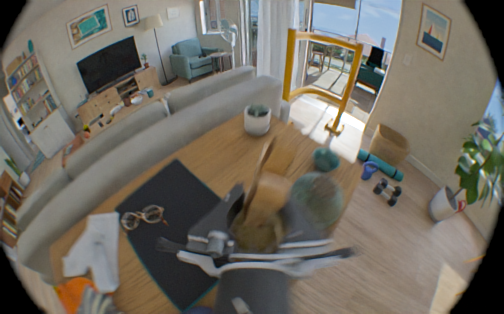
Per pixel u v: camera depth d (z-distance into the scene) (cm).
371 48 238.5
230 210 15.0
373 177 122.6
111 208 34.6
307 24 151.6
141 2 174.7
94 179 37.1
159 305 18.7
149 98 161.0
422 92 86.9
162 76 309.4
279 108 94.6
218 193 39.9
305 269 9.3
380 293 49.7
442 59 48.6
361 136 165.4
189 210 36.1
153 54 264.7
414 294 33.0
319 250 10.2
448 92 58.1
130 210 34.8
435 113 81.3
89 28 130.5
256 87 75.1
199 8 250.6
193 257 10.5
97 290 15.3
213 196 39.0
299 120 188.3
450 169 76.4
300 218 13.2
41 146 123.4
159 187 40.7
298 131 56.5
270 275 7.7
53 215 23.8
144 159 46.5
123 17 168.5
